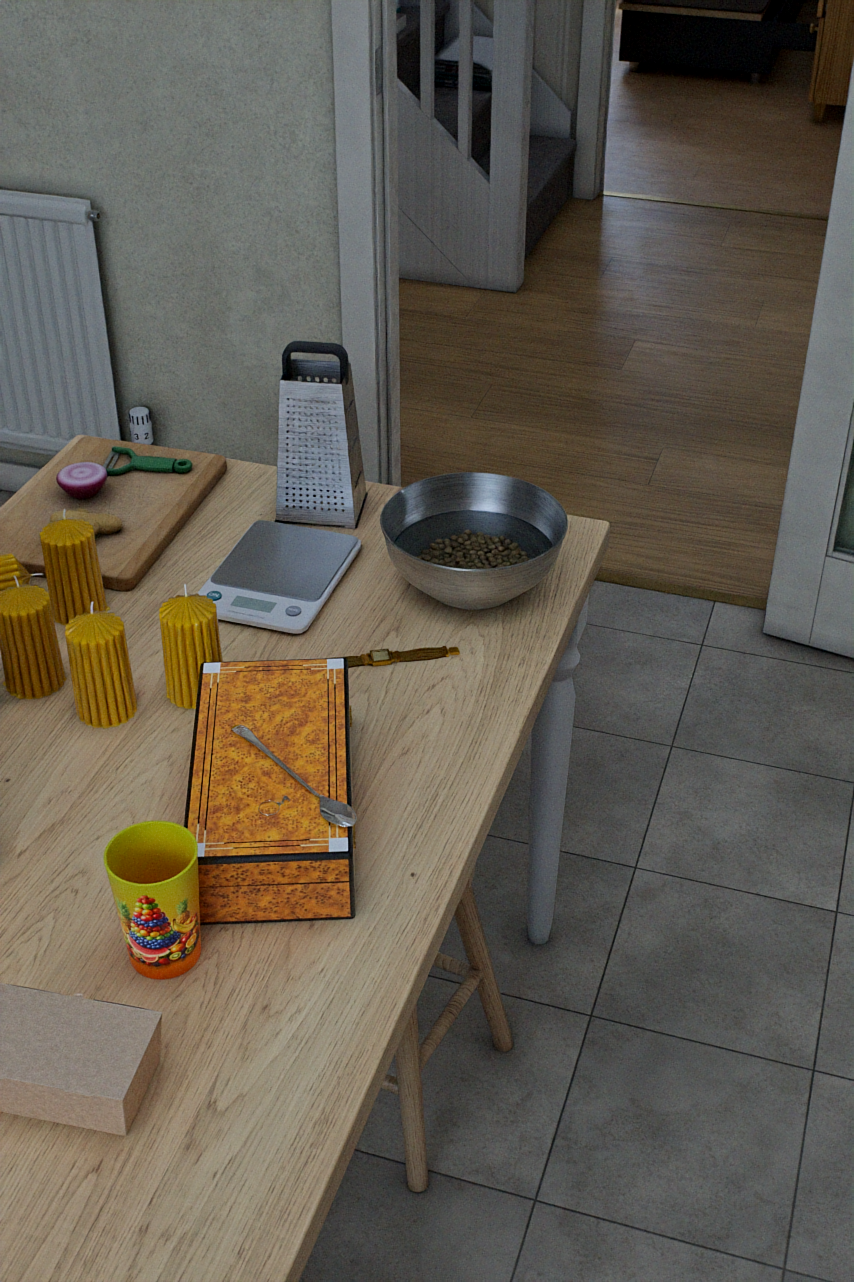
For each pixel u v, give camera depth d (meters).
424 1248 1.961
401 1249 1.960
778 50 6.293
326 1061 1.280
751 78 6.169
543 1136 2.100
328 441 1.904
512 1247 1.962
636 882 2.498
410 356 4.098
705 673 2.957
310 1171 1.193
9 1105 1.227
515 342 4.170
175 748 1.611
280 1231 1.151
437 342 4.170
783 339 4.189
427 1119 2.122
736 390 3.937
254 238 2.963
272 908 1.396
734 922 2.425
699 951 2.375
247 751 1.477
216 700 1.542
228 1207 1.167
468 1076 2.182
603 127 4.998
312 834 1.383
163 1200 1.172
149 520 1.946
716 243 4.760
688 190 5.148
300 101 2.773
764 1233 1.978
